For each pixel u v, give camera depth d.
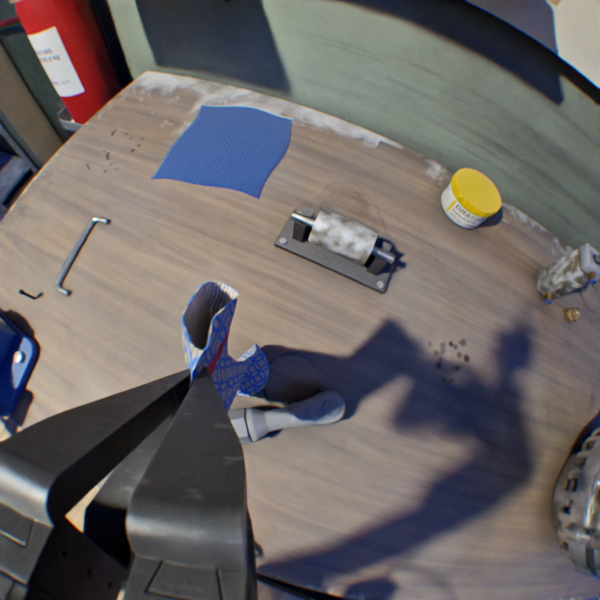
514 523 0.312
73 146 0.433
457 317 0.406
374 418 0.348
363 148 0.493
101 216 0.392
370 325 0.386
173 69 0.514
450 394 0.368
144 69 0.527
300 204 0.435
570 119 0.297
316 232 0.358
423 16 0.281
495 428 0.359
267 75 0.476
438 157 0.502
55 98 0.977
